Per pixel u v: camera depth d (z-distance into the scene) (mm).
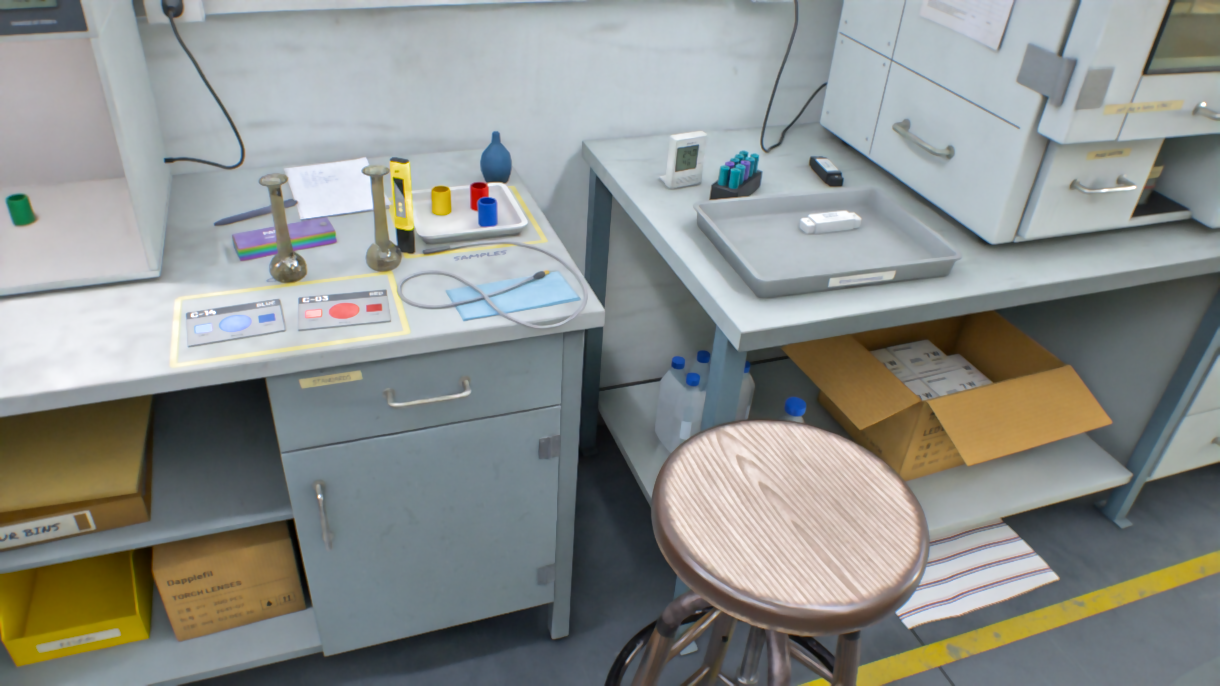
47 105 1403
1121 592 1930
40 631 1503
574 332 1322
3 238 1315
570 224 1942
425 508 1405
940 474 2000
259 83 1557
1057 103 1289
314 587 1420
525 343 1288
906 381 2038
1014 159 1397
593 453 2206
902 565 1033
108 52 1121
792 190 1668
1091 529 2090
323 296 1264
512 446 1393
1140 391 2033
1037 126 1359
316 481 1298
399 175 1309
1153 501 2183
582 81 1763
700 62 1827
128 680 1443
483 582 1553
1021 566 1977
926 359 2113
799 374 2289
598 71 1763
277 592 1531
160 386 1106
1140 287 1993
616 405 2139
